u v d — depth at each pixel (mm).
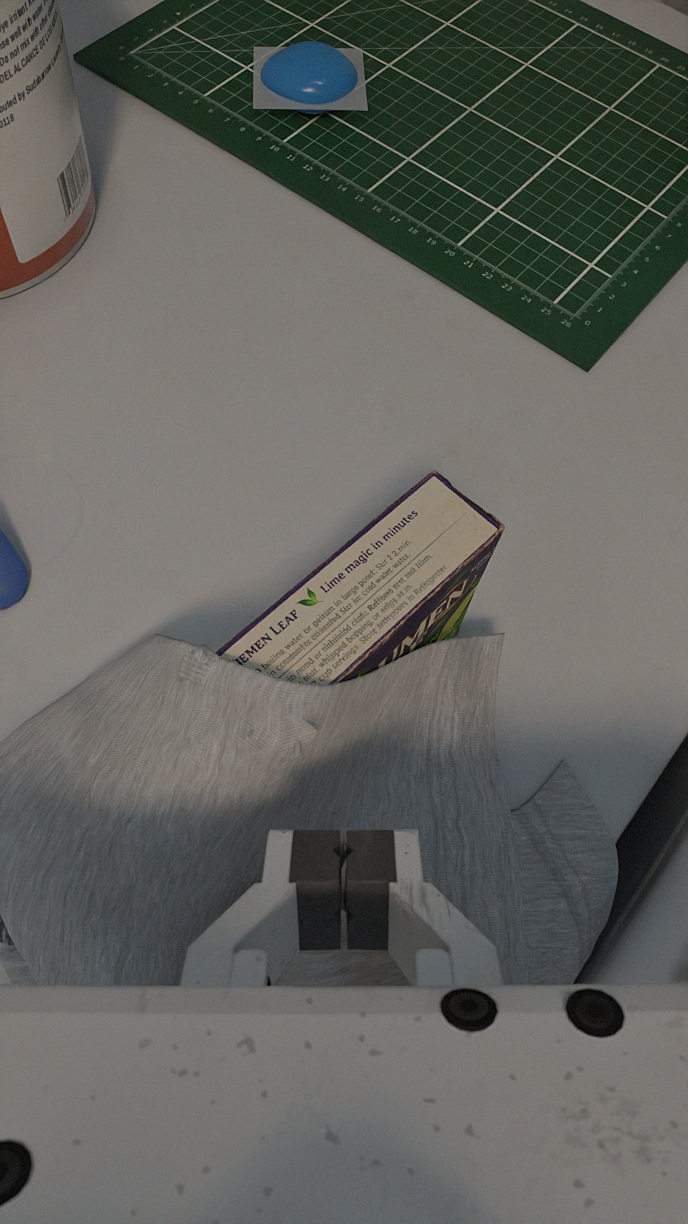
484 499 322
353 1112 110
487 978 139
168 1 441
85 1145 107
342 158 394
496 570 310
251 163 392
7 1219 99
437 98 416
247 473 322
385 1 450
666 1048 118
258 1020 123
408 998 127
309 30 435
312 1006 125
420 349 352
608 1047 118
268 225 378
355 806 254
